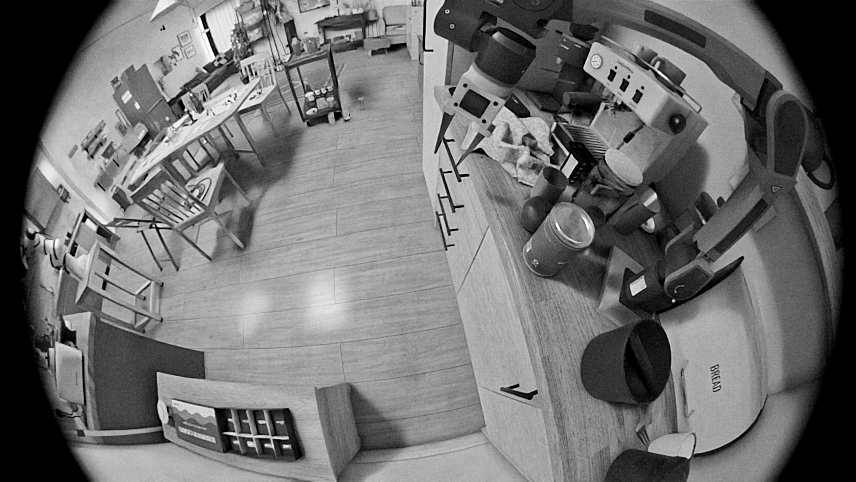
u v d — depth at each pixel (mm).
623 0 64
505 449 613
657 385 194
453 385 1078
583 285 366
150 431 304
